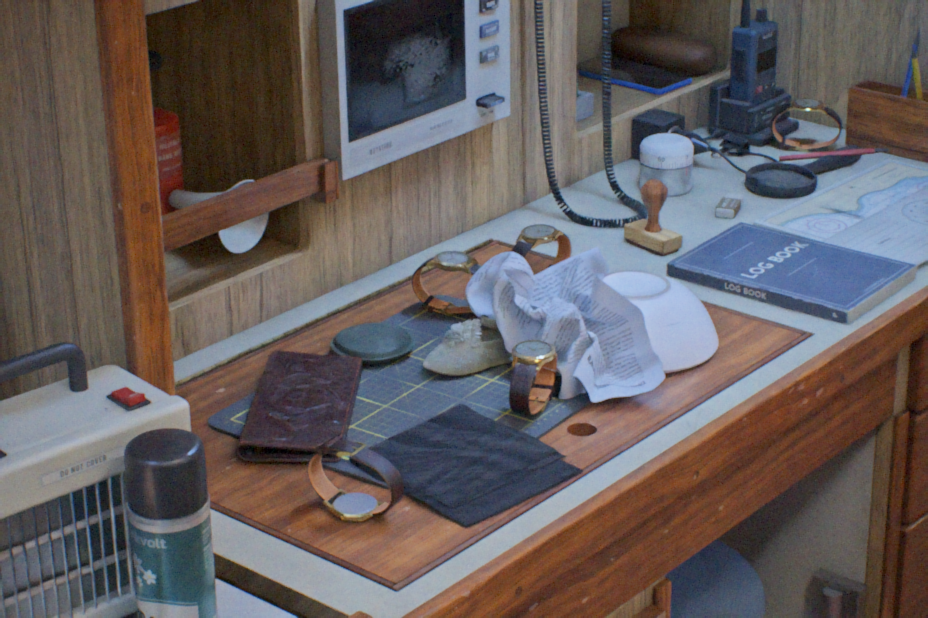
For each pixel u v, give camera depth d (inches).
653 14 105.09
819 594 87.50
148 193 59.32
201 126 83.00
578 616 67.52
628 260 85.34
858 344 75.96
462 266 78.59
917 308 79.16
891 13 97.07
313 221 80.72
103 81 57.64
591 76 101.87
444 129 84.02
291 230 81.40
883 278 81.52
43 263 63.07
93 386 59.35
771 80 99.43
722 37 102.72
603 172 95.49
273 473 68.31
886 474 83.99
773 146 98.56
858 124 97.76
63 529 56.73
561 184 93.35
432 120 83.26
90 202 60.44
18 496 55.29
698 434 68.96
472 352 74.56
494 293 74.44
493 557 63.00
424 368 75.47
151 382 61.39
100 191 59.94
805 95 101.74
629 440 70.20
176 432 56.51
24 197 62.59
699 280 82.61
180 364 76.44
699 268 82.77
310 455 68.64
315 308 81.14
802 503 87.42
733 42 98.09
